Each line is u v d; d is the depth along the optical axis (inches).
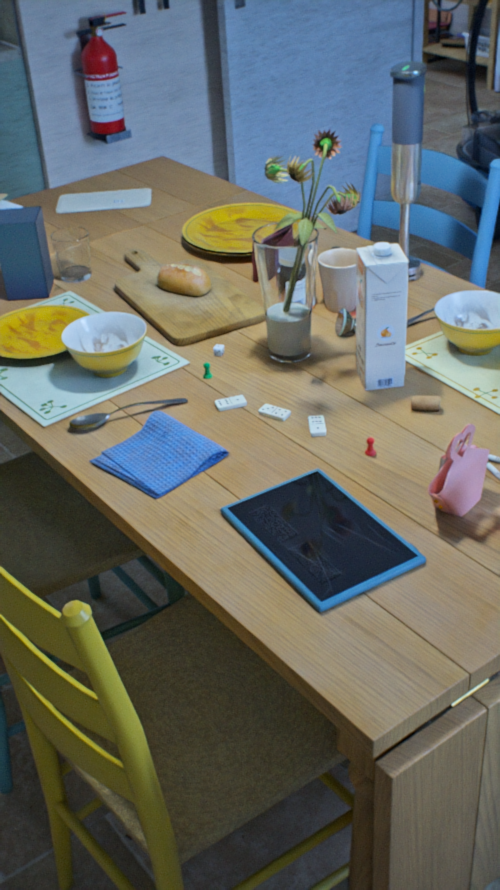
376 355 65.98
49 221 94.71
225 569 53.65
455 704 46.97
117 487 60.07
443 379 67.68
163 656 66.02
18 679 54.76
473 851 52.69
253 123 142.33
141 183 101.72
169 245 88.52
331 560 53.20
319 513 56.45
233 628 51.27
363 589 51.48
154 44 134.30
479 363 69.13
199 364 71.39
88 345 71.63
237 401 66.56
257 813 56.55
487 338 67.65
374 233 163.35
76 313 76.83
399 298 63.98
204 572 53.55
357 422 64.38
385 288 63.47
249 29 135.63
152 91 137.00
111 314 71.81
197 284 77.76
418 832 47.74
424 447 61.77
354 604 51.00
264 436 63.64
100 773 51.33
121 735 47.20
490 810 51.75
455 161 87.30
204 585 52.72
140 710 62.61
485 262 86.49
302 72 144.18
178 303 77.71
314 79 146.06
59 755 81.95
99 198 97.88
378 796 45.60
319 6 141.40
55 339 74.50
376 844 47.59
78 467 61.95
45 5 123.42
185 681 64.36
